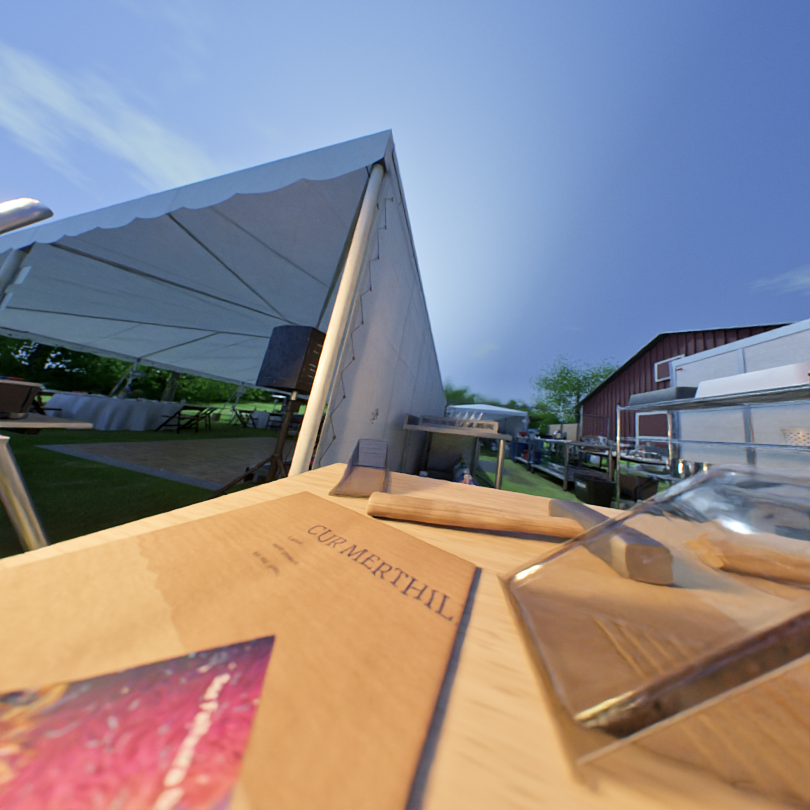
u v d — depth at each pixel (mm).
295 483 284
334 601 105
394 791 53
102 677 68
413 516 199
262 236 1451
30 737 55
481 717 70
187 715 61
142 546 130
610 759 64
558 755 63
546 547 185
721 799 58
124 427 3771
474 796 55
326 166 835
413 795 54
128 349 5474
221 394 31566
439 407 5085
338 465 419
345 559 136
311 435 613
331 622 94
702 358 2066
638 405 1877
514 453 5113
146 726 58
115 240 1577
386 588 117
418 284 1471
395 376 1257
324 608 100
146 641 79
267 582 112
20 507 323
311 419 615
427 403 2883
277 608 98
